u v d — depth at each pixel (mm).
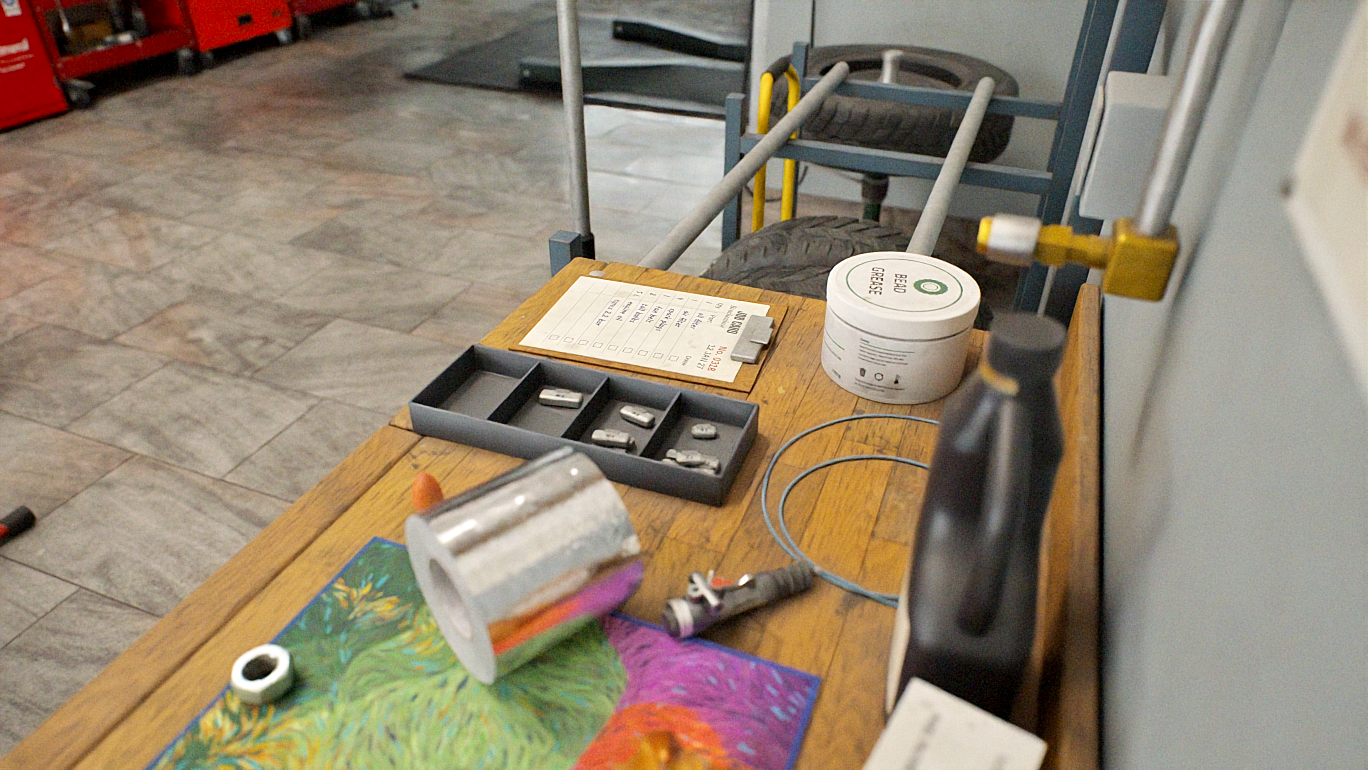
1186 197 528
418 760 479
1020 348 397
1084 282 838
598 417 741
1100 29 1277
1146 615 403
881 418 749
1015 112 1775
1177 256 462
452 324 2558
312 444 2084
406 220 3172
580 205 1473
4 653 1575
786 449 712
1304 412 269
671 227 3142
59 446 2070
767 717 503
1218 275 411
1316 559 238
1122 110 591
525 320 882
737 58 5011
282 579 590
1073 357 734
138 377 2314
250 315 2591
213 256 2915
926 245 1123
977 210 2765
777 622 564
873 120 1980
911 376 748
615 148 3832
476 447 710
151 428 2131
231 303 2651
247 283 2758
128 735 492
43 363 2366
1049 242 486
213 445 2078
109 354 2406
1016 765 367
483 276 2812
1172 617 361
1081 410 641
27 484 1956
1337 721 207
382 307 2638
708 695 515
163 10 4712
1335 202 264
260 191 3387
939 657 433
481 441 703
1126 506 501
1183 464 397
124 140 3861
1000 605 436
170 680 523
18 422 2146
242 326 2538
